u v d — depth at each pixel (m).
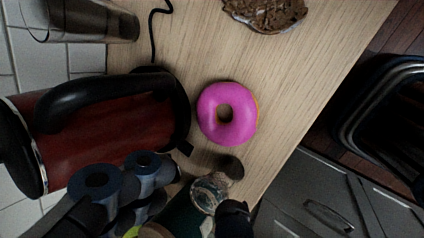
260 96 0.248
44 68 0.318
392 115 0.602
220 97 0.240
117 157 0.229
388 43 0.785
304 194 0.634
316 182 0.726
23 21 0.269
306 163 0.841
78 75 0.373
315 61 0.205
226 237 0.096
